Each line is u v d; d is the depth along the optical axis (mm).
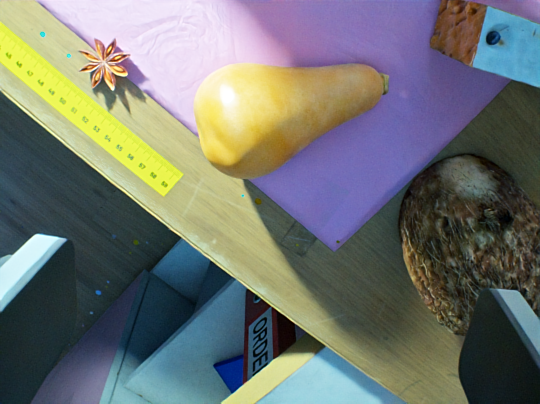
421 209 338
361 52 332
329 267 395
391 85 341
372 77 314
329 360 456
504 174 342
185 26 324
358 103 312
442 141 357
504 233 291
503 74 268
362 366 434
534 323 85
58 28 321
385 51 332
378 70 337
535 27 256
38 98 339
